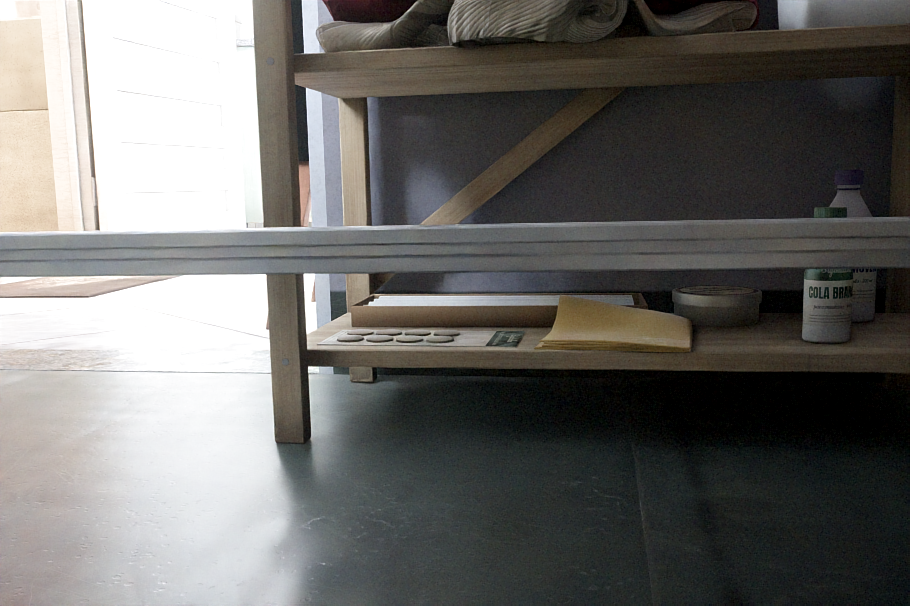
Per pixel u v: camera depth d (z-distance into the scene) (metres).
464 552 0.580
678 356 0.785
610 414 0.915
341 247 0.625
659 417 0.899
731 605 0.500
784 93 1.006
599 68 0.822
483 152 1.071
